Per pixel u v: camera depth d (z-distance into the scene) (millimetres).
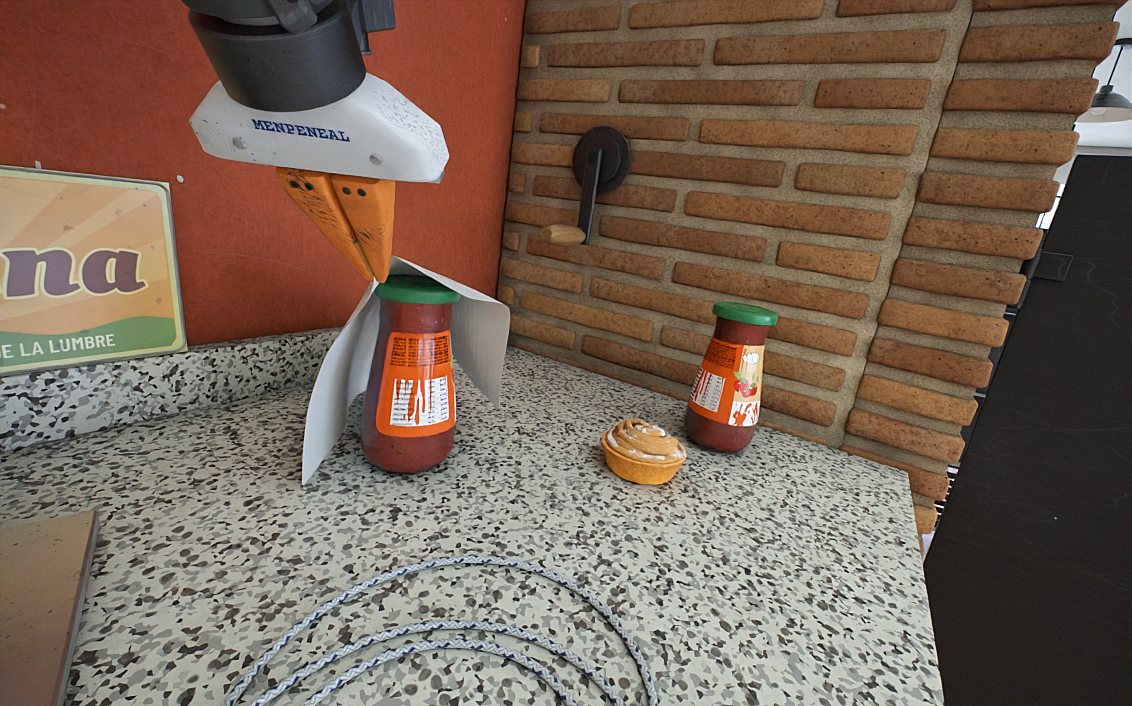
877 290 550
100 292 390
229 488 356
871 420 568
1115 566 562
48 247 362
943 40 488
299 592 276
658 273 672
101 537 294
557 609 291
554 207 745
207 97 229
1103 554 567
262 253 496
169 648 234
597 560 337
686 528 388
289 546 309
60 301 371
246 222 477
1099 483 563
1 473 337
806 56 548
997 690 644
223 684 222
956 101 489
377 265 317
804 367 597
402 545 324
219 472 372
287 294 528
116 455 375
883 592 347
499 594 295
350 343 418
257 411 474
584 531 366
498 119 732
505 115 742
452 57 634
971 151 489
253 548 303
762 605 318
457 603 284
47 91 347
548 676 243
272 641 245
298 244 525
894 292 544
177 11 396
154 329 423
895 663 287
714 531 389
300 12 180
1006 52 465
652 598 310
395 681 234
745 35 579
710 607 310
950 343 526
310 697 217
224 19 194
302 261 533
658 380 700
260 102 208
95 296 388
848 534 412
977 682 657
